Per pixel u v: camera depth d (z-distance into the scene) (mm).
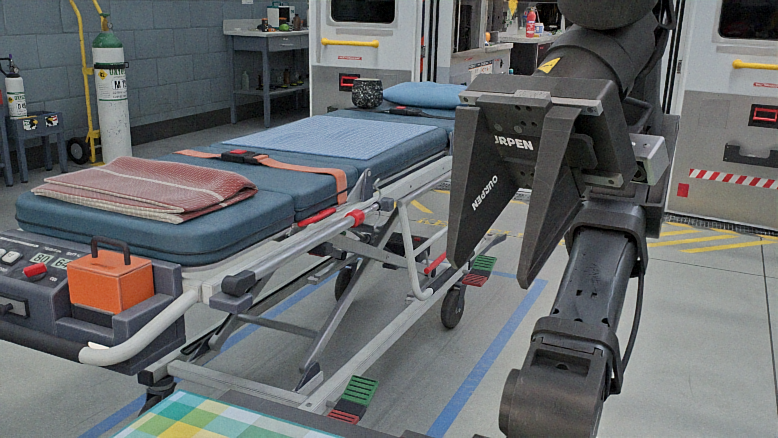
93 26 5253
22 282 1281
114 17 5419
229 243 1338
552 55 466
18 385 2277
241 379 1881
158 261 1292
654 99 627
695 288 3197
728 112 3995
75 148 5094
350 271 2905
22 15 4718
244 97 7045
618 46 458
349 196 1749
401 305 2941
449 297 2689
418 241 2746
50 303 1247
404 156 2042
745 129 3971
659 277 3314
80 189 1444
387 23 4748
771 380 2429
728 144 4036
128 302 1233
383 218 4082
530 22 6994
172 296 1277
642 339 2700
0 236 1410
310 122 2363
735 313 2949
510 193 486
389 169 1950
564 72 447
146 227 1308
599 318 569
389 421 2137
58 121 4777
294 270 3282
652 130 664
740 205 4077
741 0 3950
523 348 2606
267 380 2345
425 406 2221
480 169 458
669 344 2666
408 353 2547
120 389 2270
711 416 2207
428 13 4710
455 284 2720
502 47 5846
